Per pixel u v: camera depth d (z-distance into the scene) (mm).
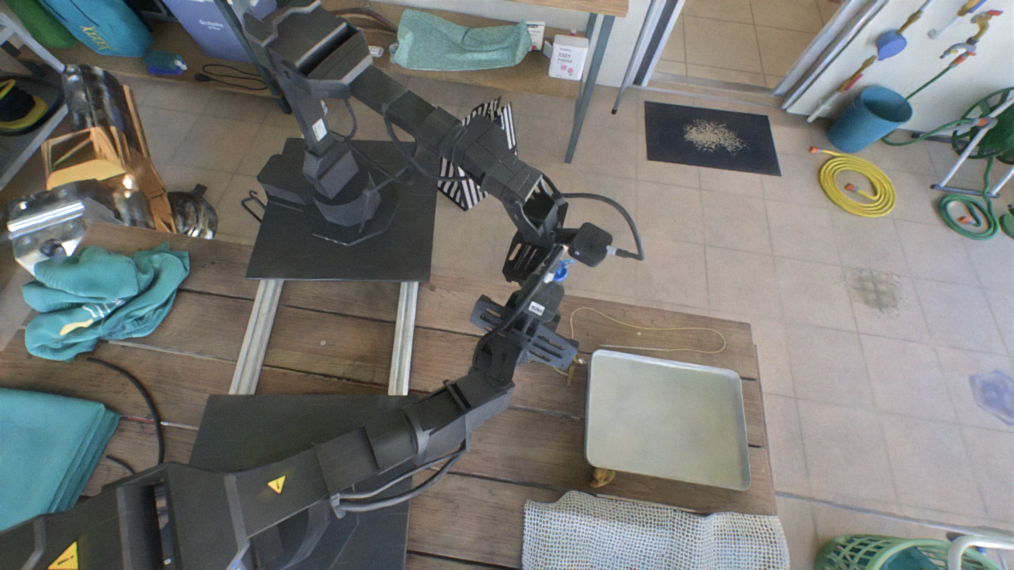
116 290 670
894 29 1683
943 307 1683
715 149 1990
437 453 375
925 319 1656
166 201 1508
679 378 750
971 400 1521
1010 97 1879
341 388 715
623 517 609
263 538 487
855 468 1398
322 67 422
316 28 432
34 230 1038
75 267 651
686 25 2408
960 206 1919
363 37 448
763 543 602
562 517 609
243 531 260
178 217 1538
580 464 682
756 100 2161
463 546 624
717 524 611
